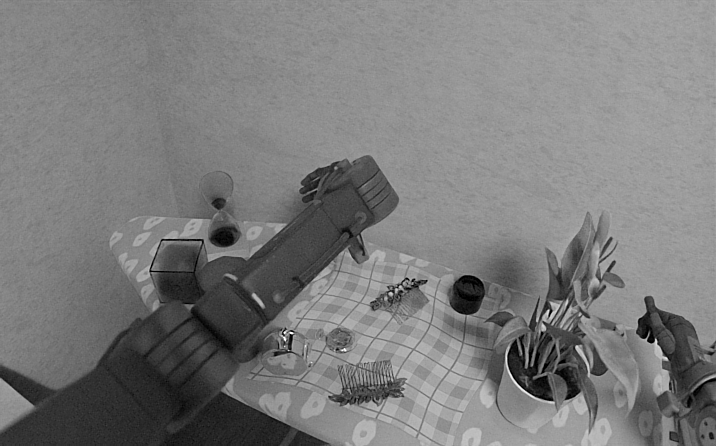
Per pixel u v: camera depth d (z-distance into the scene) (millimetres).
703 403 437
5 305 755
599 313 832
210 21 813
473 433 600
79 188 867
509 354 589
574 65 607
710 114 552
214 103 928
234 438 1441
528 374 556
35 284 816
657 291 749
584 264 535
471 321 756
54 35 695
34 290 816
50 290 857
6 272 742
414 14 663
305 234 483
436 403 636
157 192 1104
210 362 376
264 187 1009
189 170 1083
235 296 432
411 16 666
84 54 771
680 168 616
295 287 463
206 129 981
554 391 491
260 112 893
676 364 496
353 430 599
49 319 870
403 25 680
